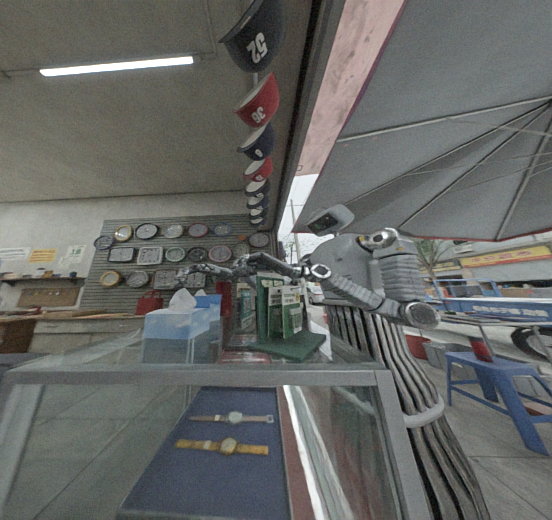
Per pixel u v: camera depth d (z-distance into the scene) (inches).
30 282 86.95
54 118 56.84
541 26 24.83
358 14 49.91
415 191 65.24
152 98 51.67
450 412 40.59
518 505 23.10
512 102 38.72
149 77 46.65
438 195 66.85
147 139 65.32
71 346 60.54
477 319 53.07
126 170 81.35
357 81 66.51
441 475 14.81
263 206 46.96
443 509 13.37
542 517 21.85
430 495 14.25
